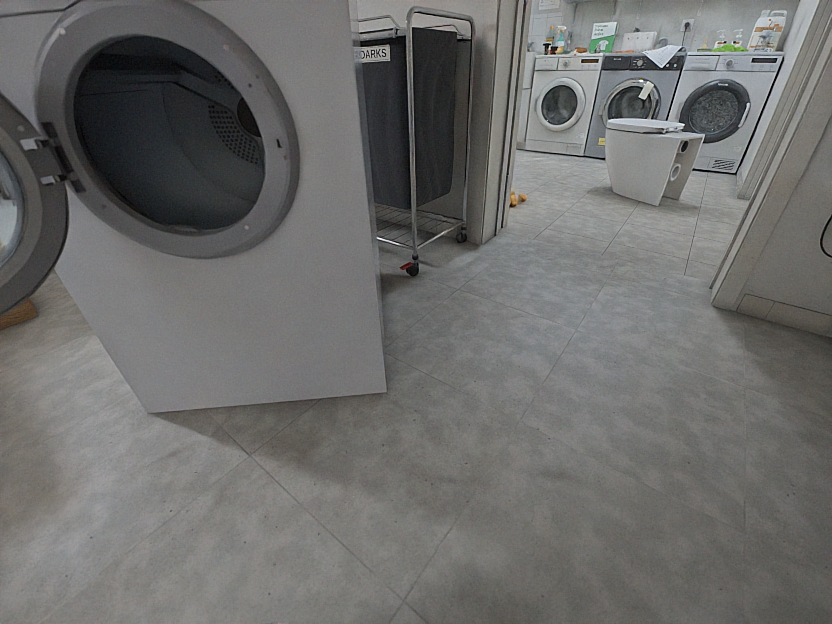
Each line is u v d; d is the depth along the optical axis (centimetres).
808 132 91.8
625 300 130.1
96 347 115.4
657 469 74.9
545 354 106.9
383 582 59.6
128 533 66.6
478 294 136.4
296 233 69.3
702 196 233.0
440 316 125.0
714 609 54.2
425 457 79.4
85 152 59.3
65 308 136.7
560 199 232.2
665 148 203.4
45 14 47.3
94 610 56.2
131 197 80.5
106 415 91.3
